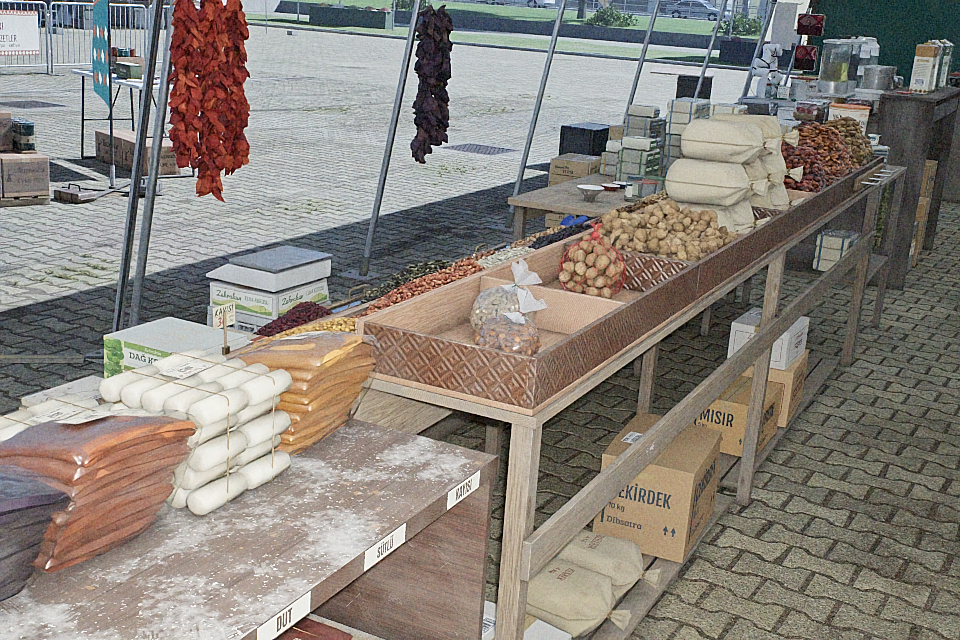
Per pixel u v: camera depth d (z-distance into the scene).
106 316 5.790
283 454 1.823
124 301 5.059
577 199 5.686
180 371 1.744
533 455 2.136
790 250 6.441
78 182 9.292
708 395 3.191
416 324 2.425
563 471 4.280
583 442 4.574
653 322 2.673
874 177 5.287
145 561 1.533
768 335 3.775
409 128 14.429
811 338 6.278
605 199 5.742
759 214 3.850
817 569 3.661
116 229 7.727
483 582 2.020
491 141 13.724
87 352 5.235
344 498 1.761
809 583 3.574
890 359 5.990
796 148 4.465
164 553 1.557
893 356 6.048
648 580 3.306
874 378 5.656
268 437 1.767
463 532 2.009
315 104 16.451
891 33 14.617
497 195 10.058
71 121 12.875
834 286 7.528
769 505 4.118
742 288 7.302
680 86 13.852
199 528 1.634
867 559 3.753
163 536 1.604
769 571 3.626
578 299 2.558
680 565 3.538
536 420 2.100
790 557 3.729
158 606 1.427
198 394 1.670
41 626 1.367
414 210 9.113
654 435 2.778
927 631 3.337
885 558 3.769
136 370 1.741
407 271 3.711
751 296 7.113
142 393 1.669
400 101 6.545
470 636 2.051
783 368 4.735
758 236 3.475
